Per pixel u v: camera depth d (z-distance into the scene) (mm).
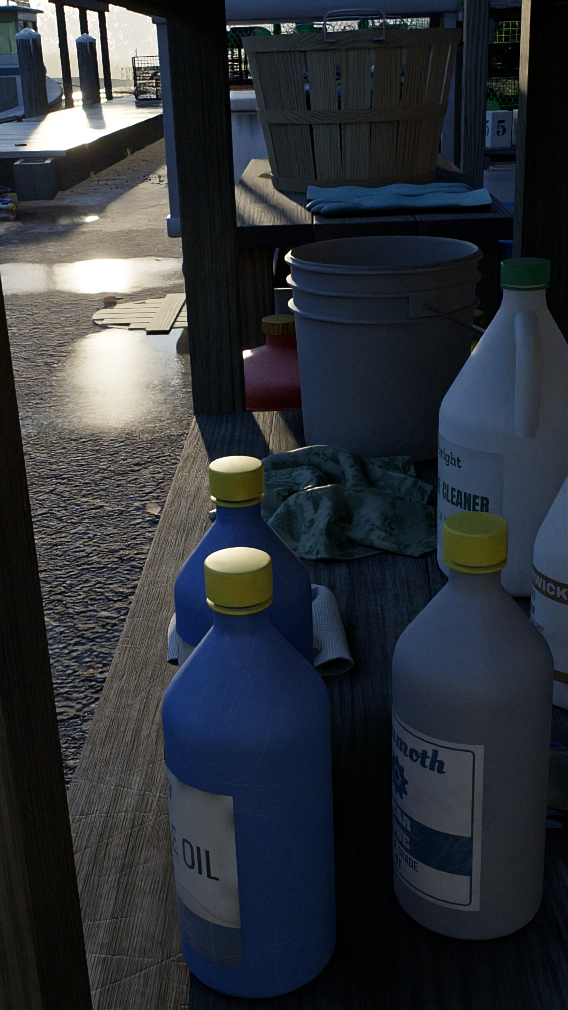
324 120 2257
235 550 563
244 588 539
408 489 1238
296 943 589
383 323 1290
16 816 410
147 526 1798
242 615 547
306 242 1920
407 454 1363
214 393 1594
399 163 2316
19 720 415
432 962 620
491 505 994
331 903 609
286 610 681
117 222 5254
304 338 1368
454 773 592
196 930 594
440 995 598
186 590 687
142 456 2119
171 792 577
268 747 542
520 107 1494
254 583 540
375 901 665
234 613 544
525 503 985
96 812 755
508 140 4705
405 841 631
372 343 1307
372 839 718
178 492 1310
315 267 1302
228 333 1563
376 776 780
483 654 577
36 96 11262
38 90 11253
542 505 986
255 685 546
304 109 2266
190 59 1437
